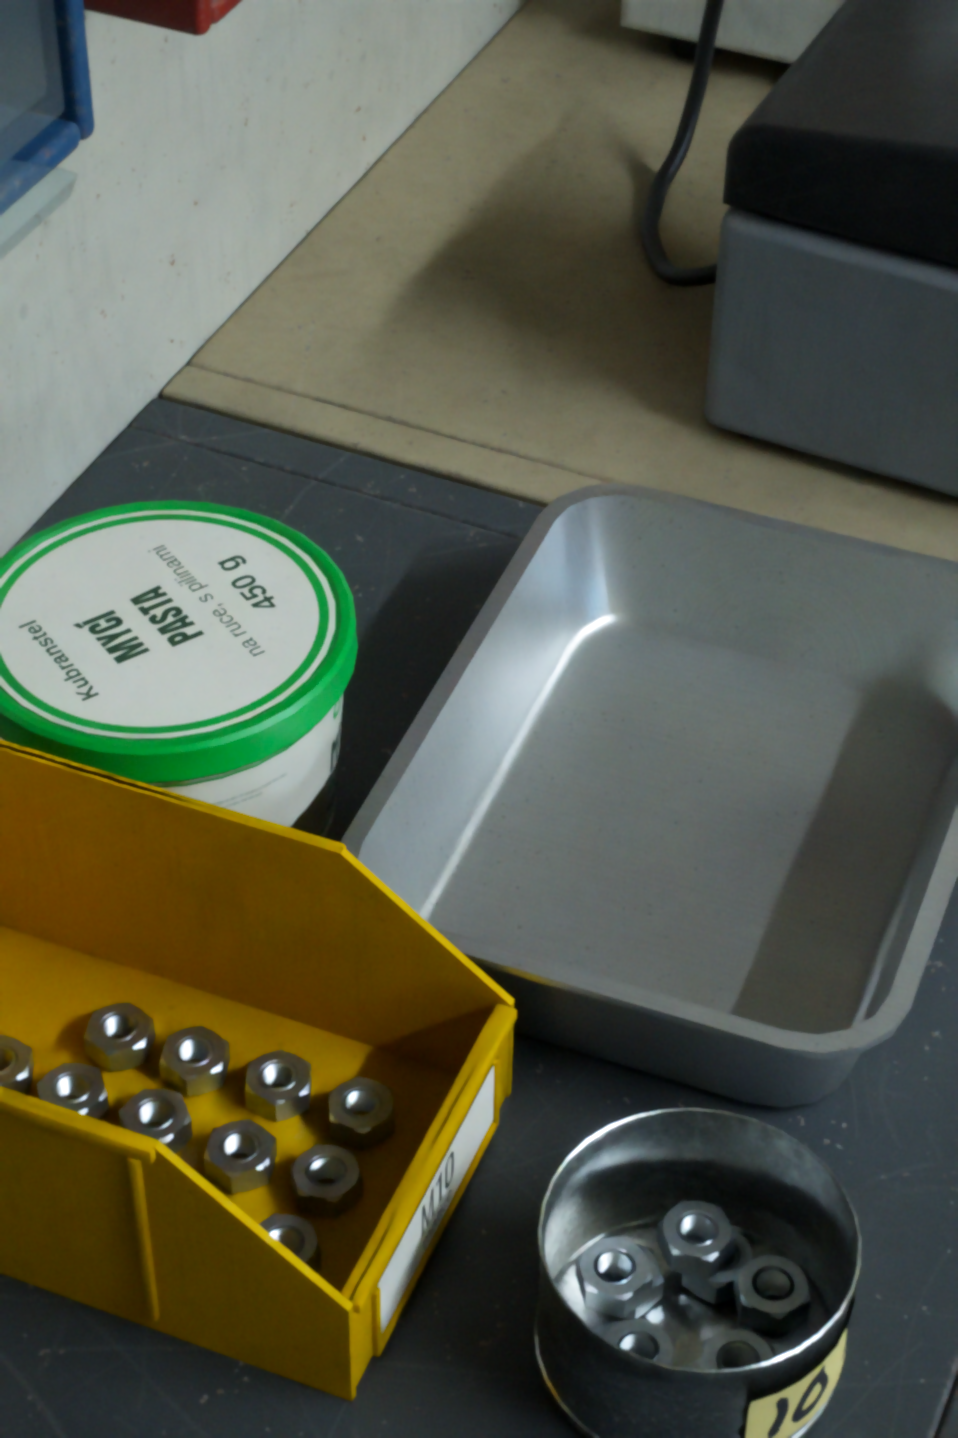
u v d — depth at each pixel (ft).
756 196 2.797
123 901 2.333
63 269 2.800
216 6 1.897
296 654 2.379
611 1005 2.233
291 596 2.440
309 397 3.088
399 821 2.390
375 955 2.243
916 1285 2.157
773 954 2.426
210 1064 2.273
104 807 2.257
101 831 2.280
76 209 2.789
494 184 3.451
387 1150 2.240
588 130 3.561
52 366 2.840
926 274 2.765
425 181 3.454
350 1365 2.032
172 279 3.046
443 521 2.910
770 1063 2.212
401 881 2.408
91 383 2.935
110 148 2.819
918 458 2.913
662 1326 2.115
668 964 2.414
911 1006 2.196
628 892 2.482
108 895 2.335
